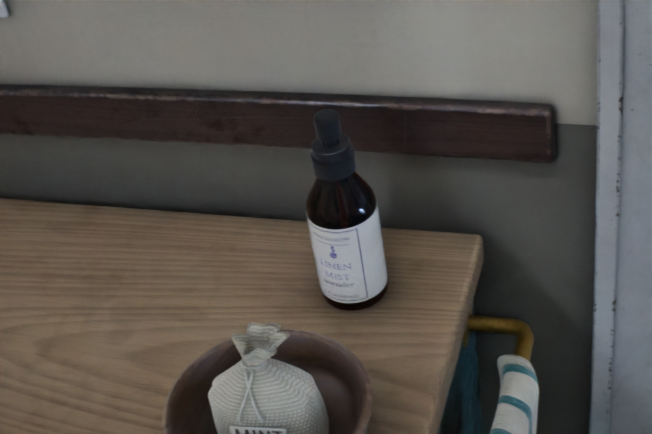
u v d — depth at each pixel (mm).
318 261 823
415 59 821
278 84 873
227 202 974
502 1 768
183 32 866
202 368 753
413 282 856
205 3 842
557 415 1032
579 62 782
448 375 792
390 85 843
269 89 879
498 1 769
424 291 847
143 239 948
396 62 828
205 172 958
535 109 805
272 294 869
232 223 947
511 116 812
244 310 860
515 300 951
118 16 873
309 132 877
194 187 973
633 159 802
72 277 922
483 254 927
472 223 909
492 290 951
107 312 881
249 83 880
